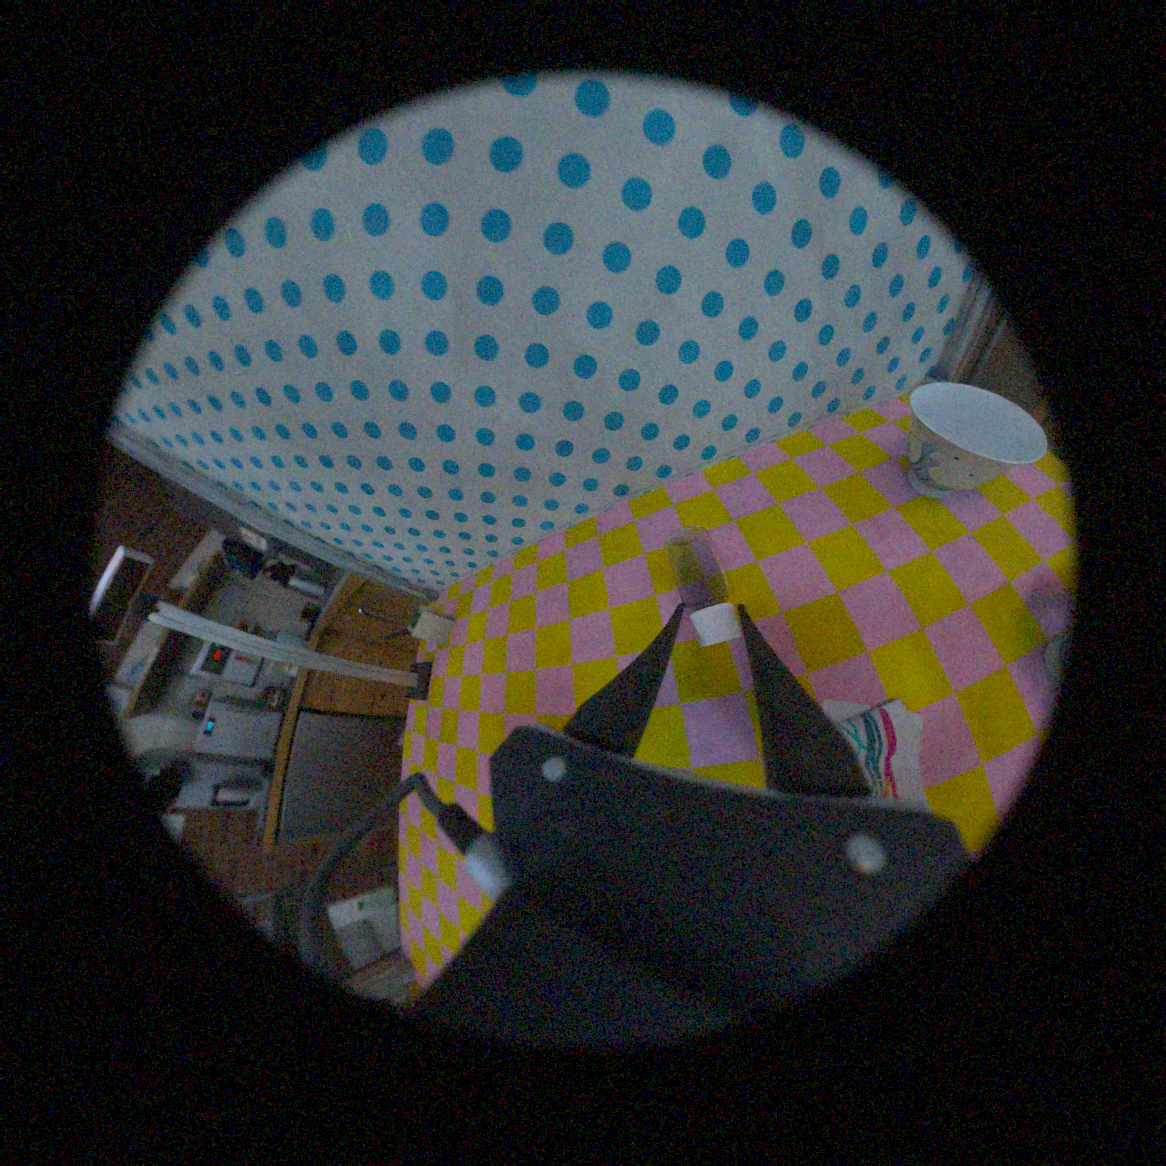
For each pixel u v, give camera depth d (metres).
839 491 0.133
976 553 0.058
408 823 0.184
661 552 0.200
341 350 0.090
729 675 0.129
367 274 0.062
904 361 0.090
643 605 0.186
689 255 0.074
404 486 0.198
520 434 0.174
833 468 0.141
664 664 0.095
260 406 0.092
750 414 0.163
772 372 0.129
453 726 0.227
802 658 0.109
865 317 0.076
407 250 0.059
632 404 0.159
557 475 0.214
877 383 0.114
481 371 0.128
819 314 0.086
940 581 0.071
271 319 0.055
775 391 0.142
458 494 0.218
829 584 0.116
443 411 0.147
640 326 0.112
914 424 0.072
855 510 0.121
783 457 0.173
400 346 0.101
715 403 0.157
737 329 0.107
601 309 0.103
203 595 0.511
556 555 0.269
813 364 0.117
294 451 0.134
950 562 0.069
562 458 0.198
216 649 0.469
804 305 0.084
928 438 0.065
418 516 0.235
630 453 0.198
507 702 0.207
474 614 0.301
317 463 0.151
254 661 0.599
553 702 0.184
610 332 0.115
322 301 0.062
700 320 0.106
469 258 0.071
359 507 0.207
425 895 0.121
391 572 0.326
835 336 0.095
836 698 0.088
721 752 0.109
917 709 0.058
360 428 0.139
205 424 0.075
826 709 0.088
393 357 0.106
